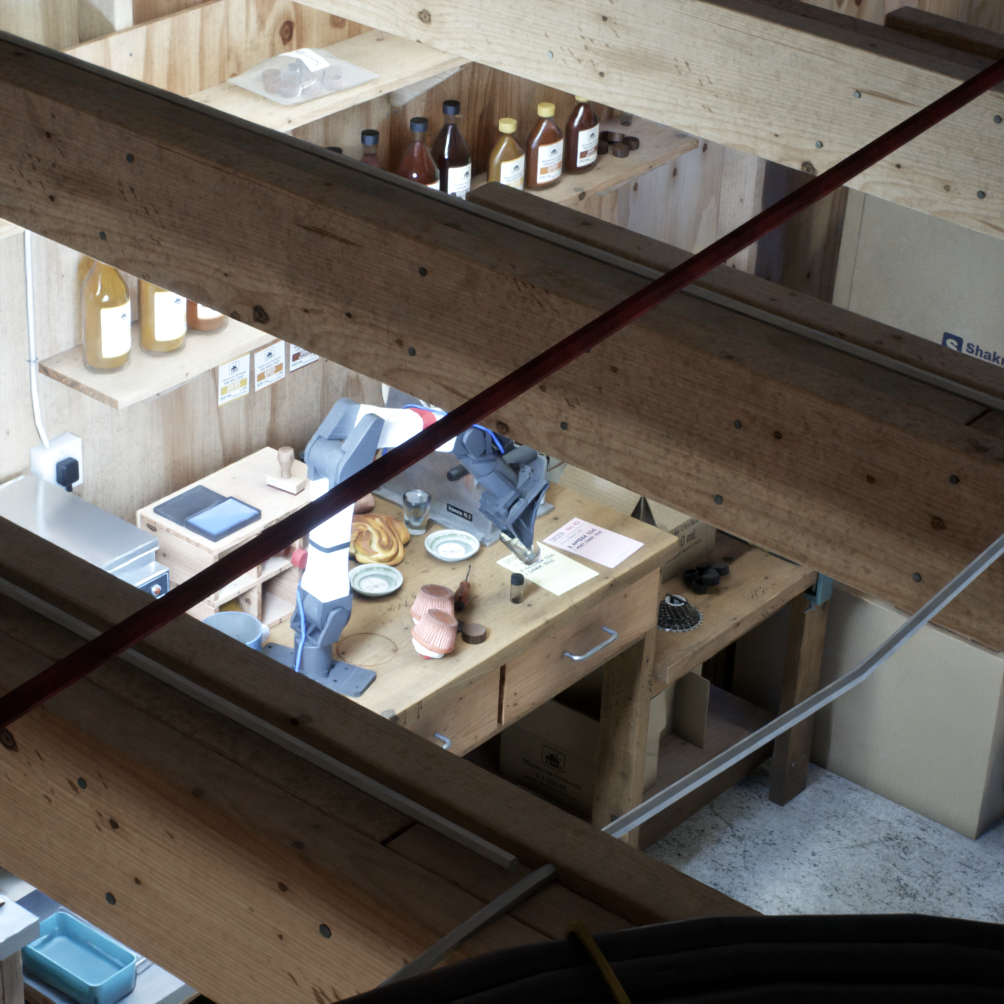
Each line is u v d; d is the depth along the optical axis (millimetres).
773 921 1198
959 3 6393
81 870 1493
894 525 1826
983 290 5572
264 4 4295
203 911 1428
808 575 5168
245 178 2125
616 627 4666
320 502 924
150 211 2217
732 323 1923
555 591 4524
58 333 4194
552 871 1341
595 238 2013
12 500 4106
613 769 4986
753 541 1916
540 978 1157
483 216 2044
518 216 2052
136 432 4429
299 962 1387
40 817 1500
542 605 4486
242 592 4285
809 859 5384
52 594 1545
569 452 2004
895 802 5565
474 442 4250
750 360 1869
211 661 1484
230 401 4594
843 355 1886
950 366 1852
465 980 1155
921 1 6056
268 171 2126
